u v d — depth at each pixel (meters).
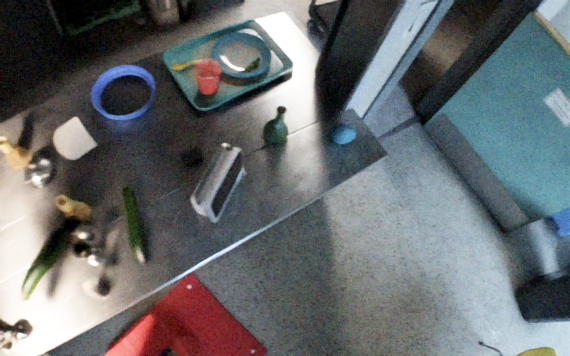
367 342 1.650
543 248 2.075
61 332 0.668
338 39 0.904
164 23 2.158
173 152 0.895
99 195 0.812
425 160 2.162
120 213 0.805
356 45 0.857
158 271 0.770
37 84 1.872
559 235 2.131
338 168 0.968
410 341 1.687
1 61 1.884
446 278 1.865
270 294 1.665
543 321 1.690
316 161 0.963
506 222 2.005
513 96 1.595
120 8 1.946
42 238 0.741
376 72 0.917
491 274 1.926
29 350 0.632
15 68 1.885
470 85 1.786
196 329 1.523
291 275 1.721
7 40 1.956
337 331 1.648
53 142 0.840
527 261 2.010
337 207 1.918
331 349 1.607
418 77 2.456
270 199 0.894
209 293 1.601
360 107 1.152
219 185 0.752
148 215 0.817
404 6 0.677
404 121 2.258
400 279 1.815
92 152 0.852
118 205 0.812
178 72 0.993
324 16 2.251
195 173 0.884
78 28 1.848
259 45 1.084
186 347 1.068
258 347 1.542
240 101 0.997
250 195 0.888
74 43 1.899
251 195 0.888
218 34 1.074
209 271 1.654
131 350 0.698
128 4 2.061
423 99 2.203
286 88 1.046
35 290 0.690
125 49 2.086
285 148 0.962
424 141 2.223
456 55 2.659
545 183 1.651
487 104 1.751
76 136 0.858
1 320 0.460
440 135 2.152
